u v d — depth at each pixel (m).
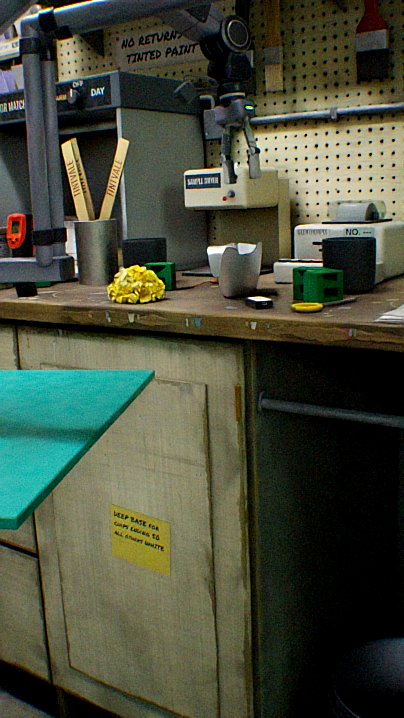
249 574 1.184
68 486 1.371
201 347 1.144
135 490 1.274
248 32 1.115
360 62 1.525
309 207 1.705
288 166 1.718
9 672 1.723
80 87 1.615
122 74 1.558
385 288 1.306
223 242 1.757
